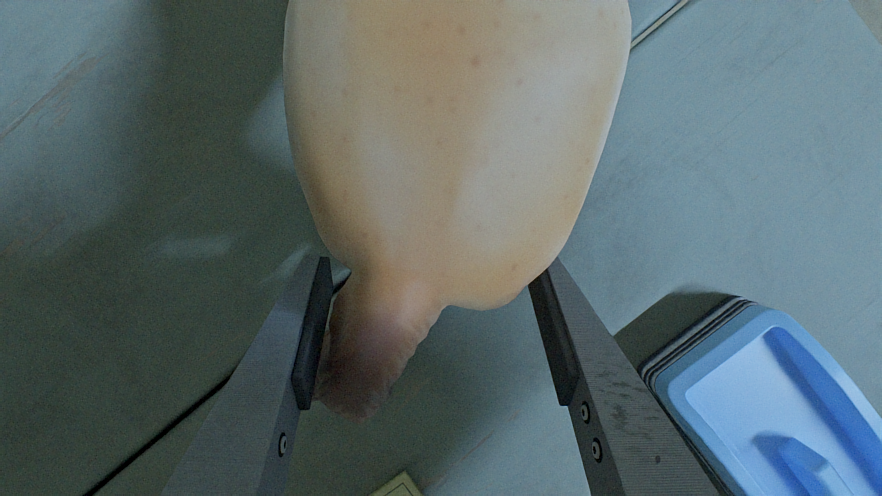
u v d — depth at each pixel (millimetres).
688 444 189
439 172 63
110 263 186
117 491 191
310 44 63
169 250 185
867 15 930
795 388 172
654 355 186
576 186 69
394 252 69
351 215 69
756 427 172
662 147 185
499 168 63
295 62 65
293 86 67
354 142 64
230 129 183
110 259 185
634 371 81
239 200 185
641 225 187
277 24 181
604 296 188
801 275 189
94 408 189
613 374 81
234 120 183
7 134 182
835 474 157
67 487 191
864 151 186
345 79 61
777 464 173
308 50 63
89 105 182
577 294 96
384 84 60
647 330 189
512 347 189
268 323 88
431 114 60
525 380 190
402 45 58
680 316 189
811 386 172
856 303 190
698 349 172
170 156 183
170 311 187
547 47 58
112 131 182
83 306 186
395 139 62
